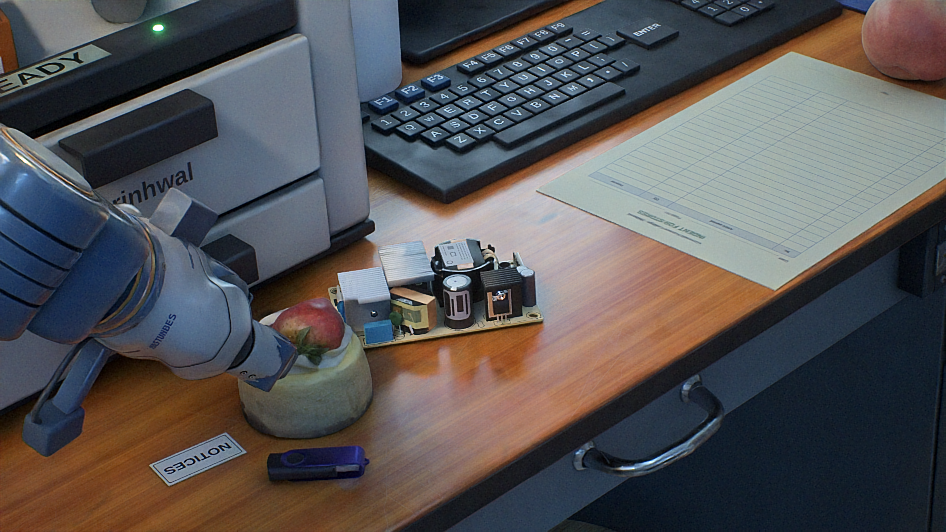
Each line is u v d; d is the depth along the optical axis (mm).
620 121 1416
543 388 1118
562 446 1091
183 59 1120
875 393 1569
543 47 1483
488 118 1391
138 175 1111
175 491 1053
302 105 1181
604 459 1165
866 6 1563
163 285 864
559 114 1393
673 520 1848
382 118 1391
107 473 1071
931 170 1320
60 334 809
